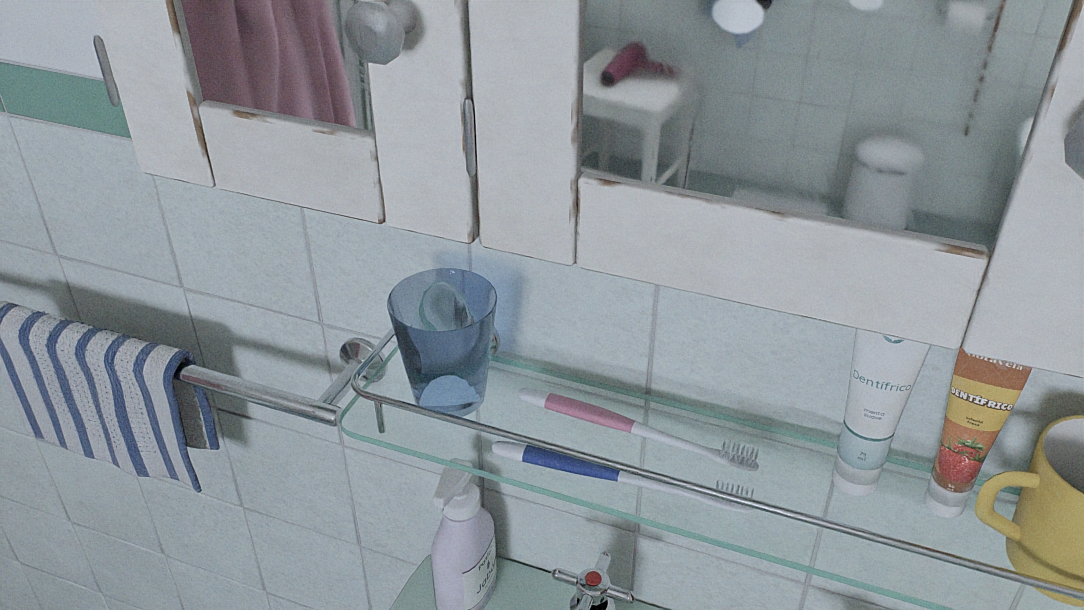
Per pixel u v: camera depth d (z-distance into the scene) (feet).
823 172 1.475
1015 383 1.926
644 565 2.916
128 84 1.887
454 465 2.276
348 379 2.756
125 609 4.470
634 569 2.955
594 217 1.656
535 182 1.659
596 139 1.590
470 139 1.646
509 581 3.064
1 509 4.365
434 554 2.797
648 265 1.670
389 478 3.148
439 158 1.706
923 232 1.469
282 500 3.459
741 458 2.260
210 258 2.868
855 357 2.027
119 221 2.929
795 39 1.378
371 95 1.690
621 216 1.634
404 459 3.063
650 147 1.561
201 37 1.779
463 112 1.619
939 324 1.526
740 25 1.360
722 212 1.558
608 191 1.616
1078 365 1.475
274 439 3.266
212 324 3.041
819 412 2.351
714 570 2.812
